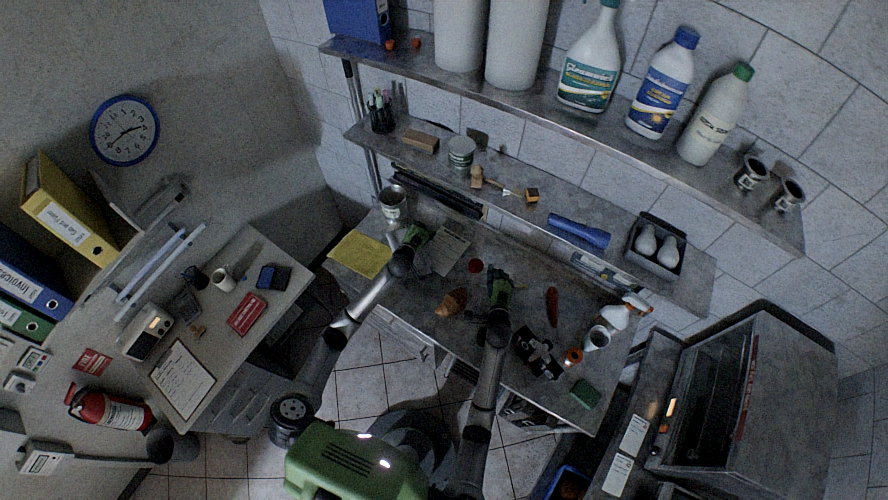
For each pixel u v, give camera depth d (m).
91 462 1.106
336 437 0.480
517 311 1.197
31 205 0.537
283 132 1.544
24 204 0.521
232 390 1.277
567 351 1.051
